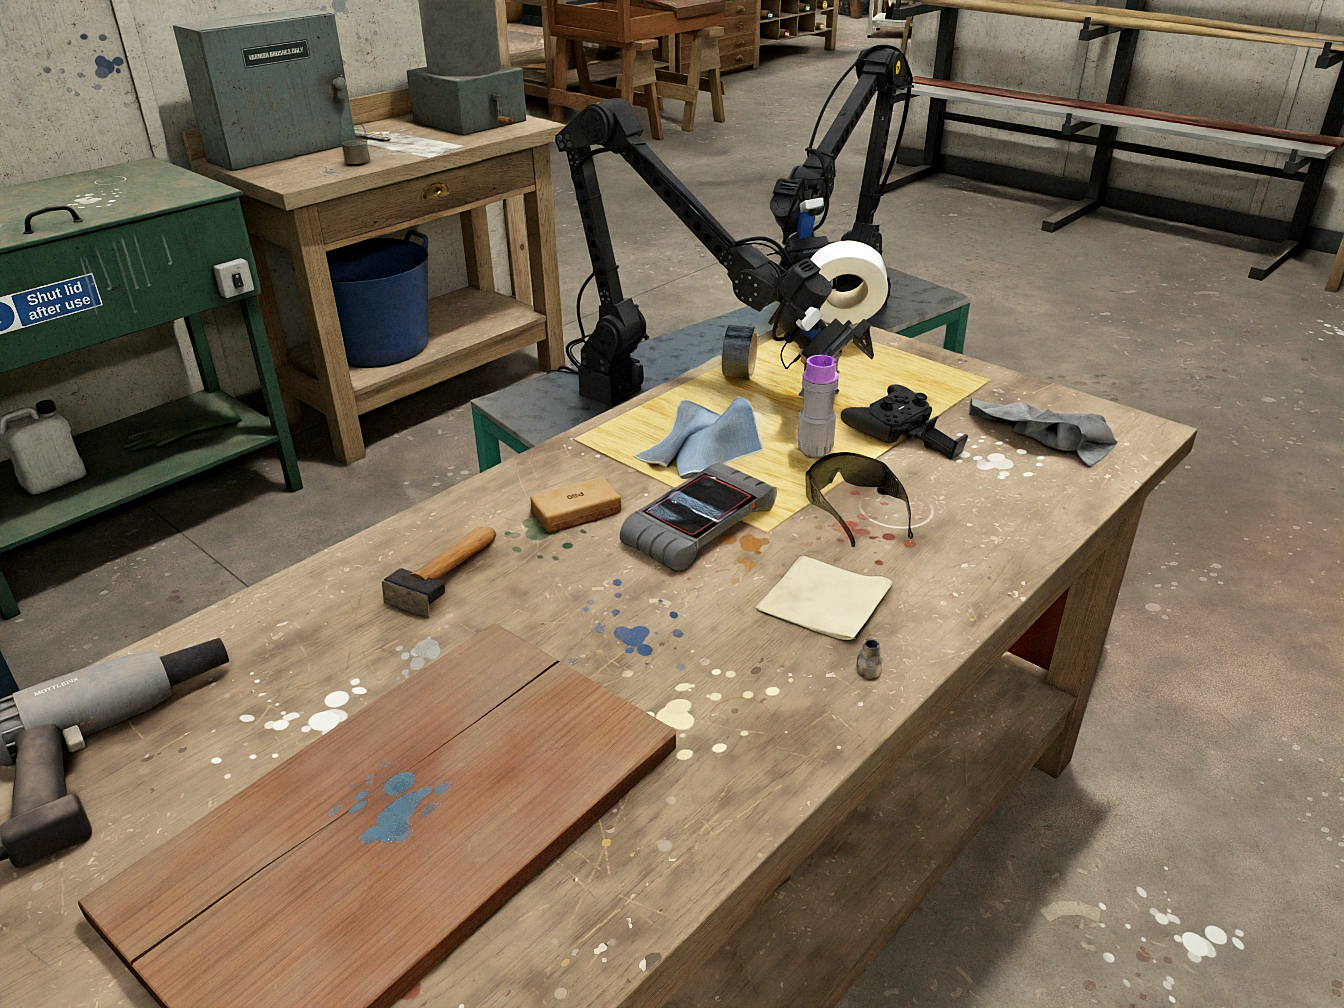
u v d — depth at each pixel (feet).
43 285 7.804
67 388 9.903
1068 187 17.899
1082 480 5.353
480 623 4.423
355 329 10.523
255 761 3.778
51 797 3.461
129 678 3.874
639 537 4.780
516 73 10.765
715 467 5.218
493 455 7.172
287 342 11.443
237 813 3.455
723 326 7.995
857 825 5.854
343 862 3.289
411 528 5.023
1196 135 14.886
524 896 3.295
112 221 7.993
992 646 4.420
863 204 7.890
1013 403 5.773
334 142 10.147
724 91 22.286
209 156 9.715
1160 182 16.908
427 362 10.933
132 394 10.385
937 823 5.862
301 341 11.566
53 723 3.727
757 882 3.437
